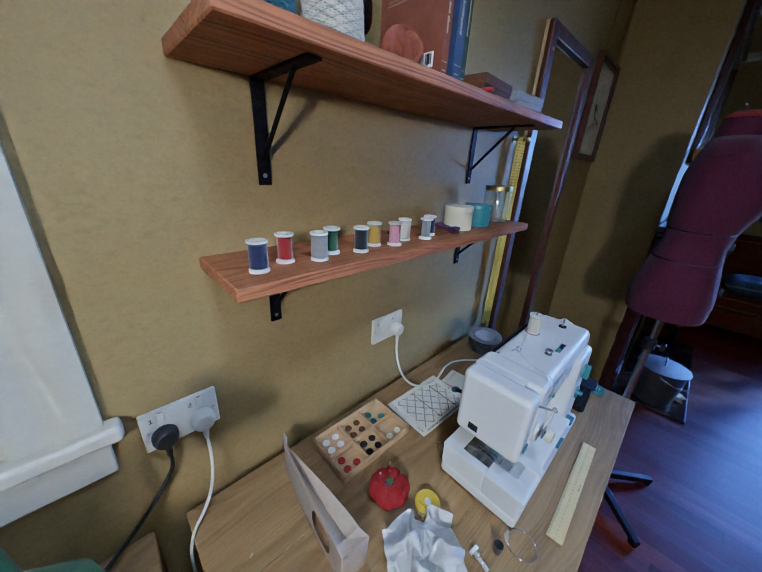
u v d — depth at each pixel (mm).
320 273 448
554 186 1450
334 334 743
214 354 548
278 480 649
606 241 1828
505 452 546
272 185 530
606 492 1348
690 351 2579
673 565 1153
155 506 555
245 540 544
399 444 747
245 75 453
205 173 455
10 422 377
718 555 1191
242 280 397
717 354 2578
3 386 366
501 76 909
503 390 526
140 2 358
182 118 417
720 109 2182
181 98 410
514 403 512
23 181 337
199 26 290
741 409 1966
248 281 395
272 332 619
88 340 418
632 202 1702
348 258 511
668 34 1473
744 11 1412
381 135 663
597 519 1294
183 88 408
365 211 696
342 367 800
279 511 592
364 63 372
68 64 335
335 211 638
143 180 408
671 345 2627
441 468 693
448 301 1094
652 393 1918
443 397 906
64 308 391
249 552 528
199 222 469
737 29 1436
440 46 486
